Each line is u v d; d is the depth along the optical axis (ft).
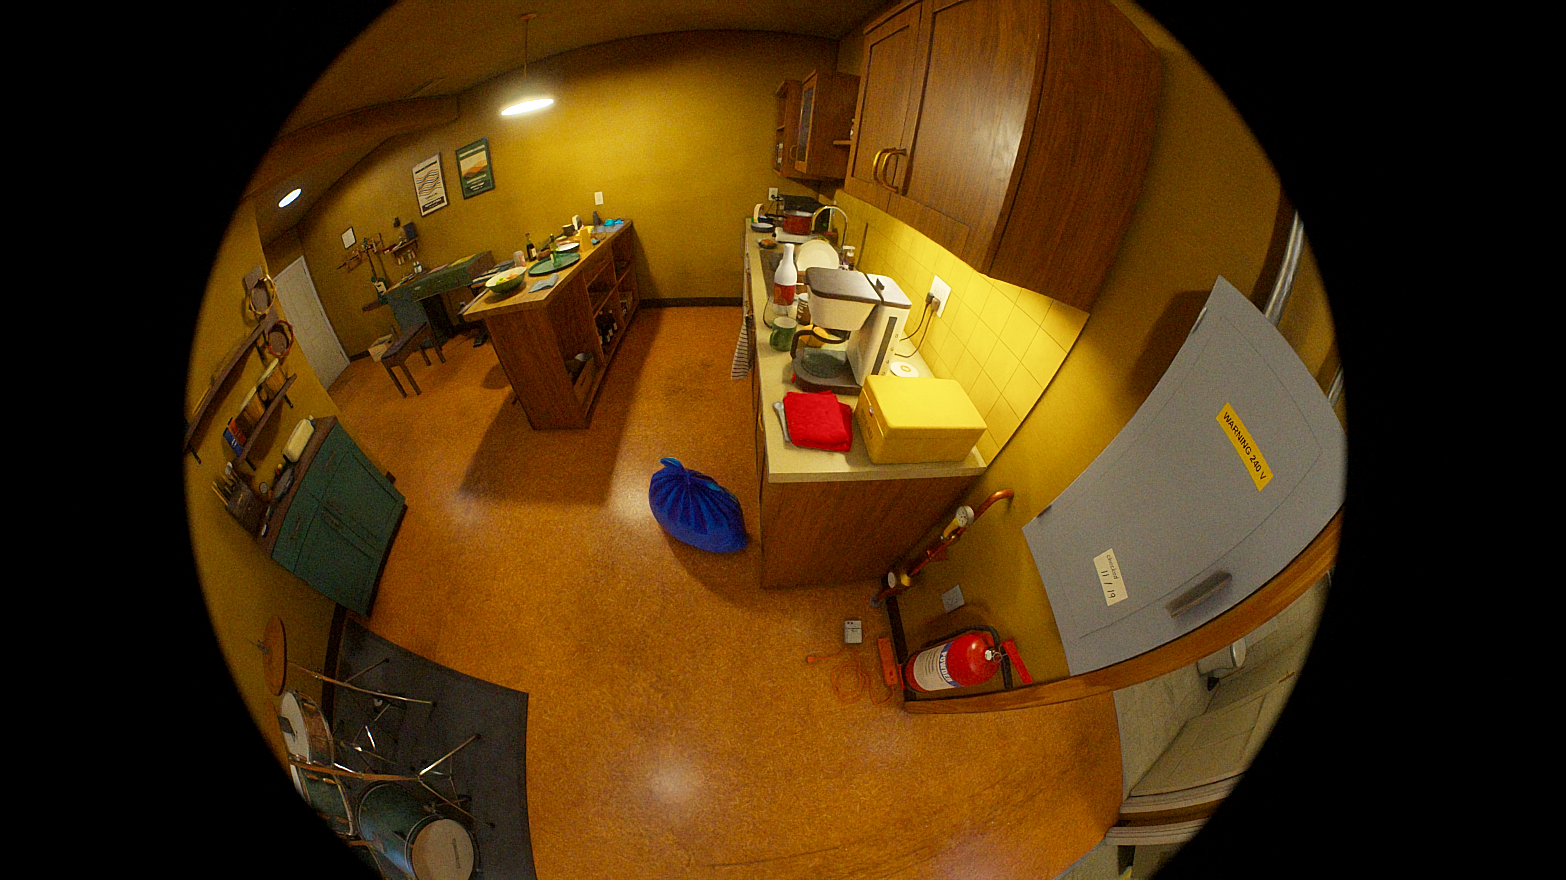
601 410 6.963
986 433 2.715
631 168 6.745
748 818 2.541
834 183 6.428
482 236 7.092
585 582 4.530
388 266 6.364
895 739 3.294
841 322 2.623
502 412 6.741
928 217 1.719
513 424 6.516
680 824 2.390
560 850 1.679
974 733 3.206
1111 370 1.386
